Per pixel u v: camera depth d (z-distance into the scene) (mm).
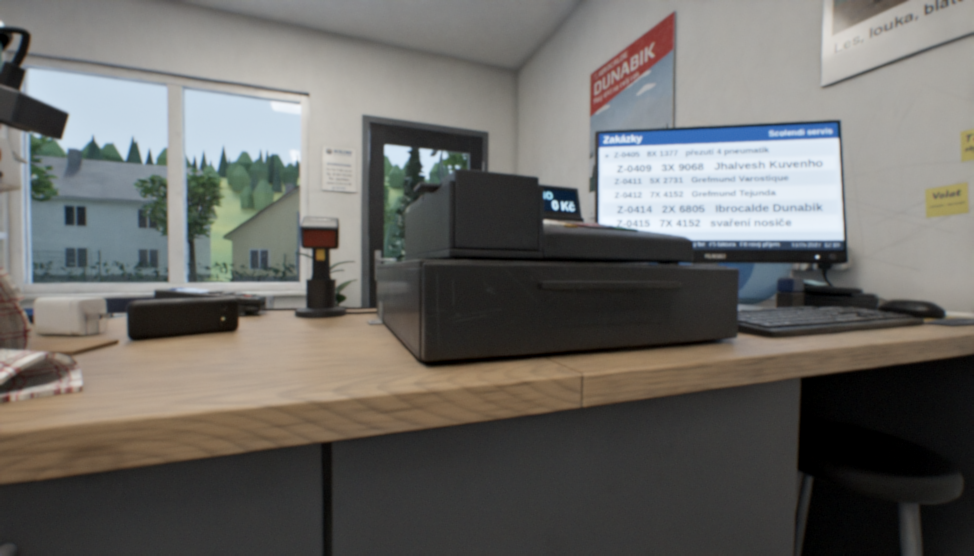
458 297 365
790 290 930
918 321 702
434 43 2880
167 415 239
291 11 2524
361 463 293
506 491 337
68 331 500
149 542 248
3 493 222
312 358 392
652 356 418
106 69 2349
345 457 289
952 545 939
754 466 450
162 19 2405
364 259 2879
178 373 330
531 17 2570
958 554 927
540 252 440
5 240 2198
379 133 2881
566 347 409
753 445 448
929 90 994
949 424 951
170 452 240
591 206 2311
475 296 371
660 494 400
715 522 431
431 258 481
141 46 2373
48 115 278
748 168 907
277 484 273
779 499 469
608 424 373
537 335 396
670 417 401
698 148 932
